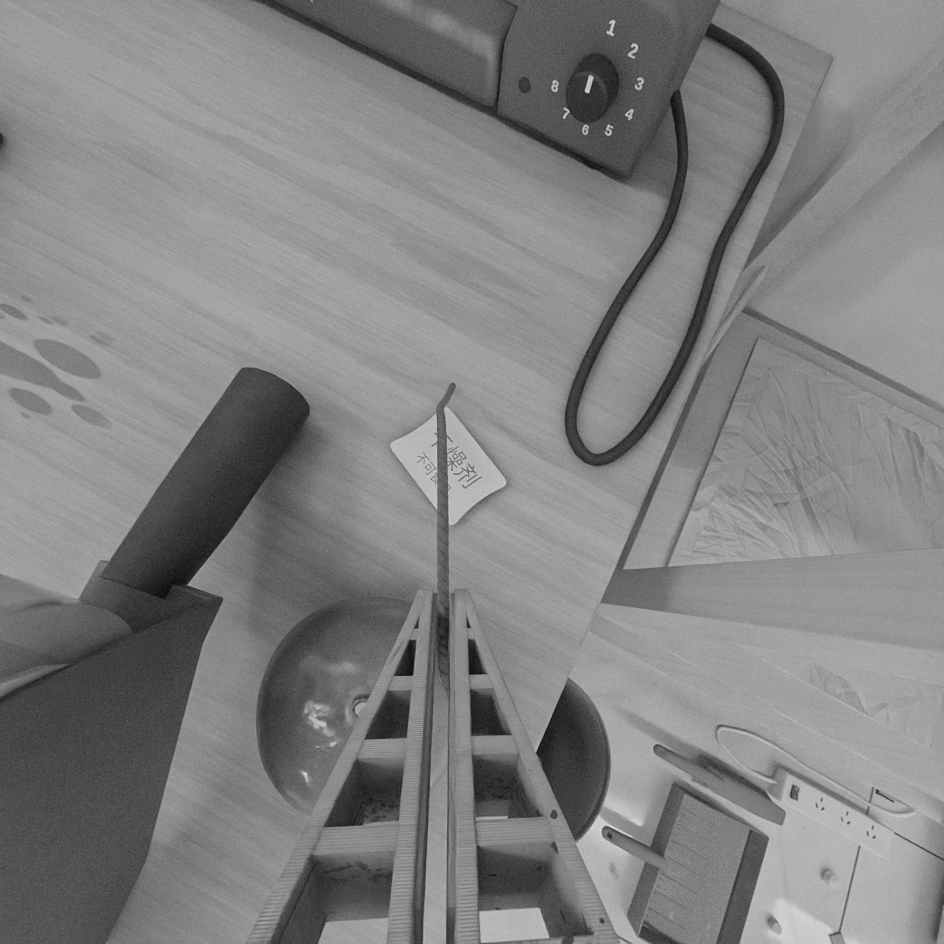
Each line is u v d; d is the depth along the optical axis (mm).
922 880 864
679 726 895
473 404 221
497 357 228
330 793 68
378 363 222
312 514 201
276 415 182
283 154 247
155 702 134
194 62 257
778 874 846
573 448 215
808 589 158
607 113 227
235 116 251
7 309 212
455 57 239
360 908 69
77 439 200
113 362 210
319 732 124
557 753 750
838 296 473
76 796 113
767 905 832
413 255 238
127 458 200
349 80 264
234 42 264
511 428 219
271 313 223
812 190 369
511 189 255
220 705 180
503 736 79
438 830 176
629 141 234
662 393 224
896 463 487
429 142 258
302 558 196
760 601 179
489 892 70
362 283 232
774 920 819
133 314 217
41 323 212
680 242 255
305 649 136
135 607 149
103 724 114
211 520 161
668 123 277
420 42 241
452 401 220
